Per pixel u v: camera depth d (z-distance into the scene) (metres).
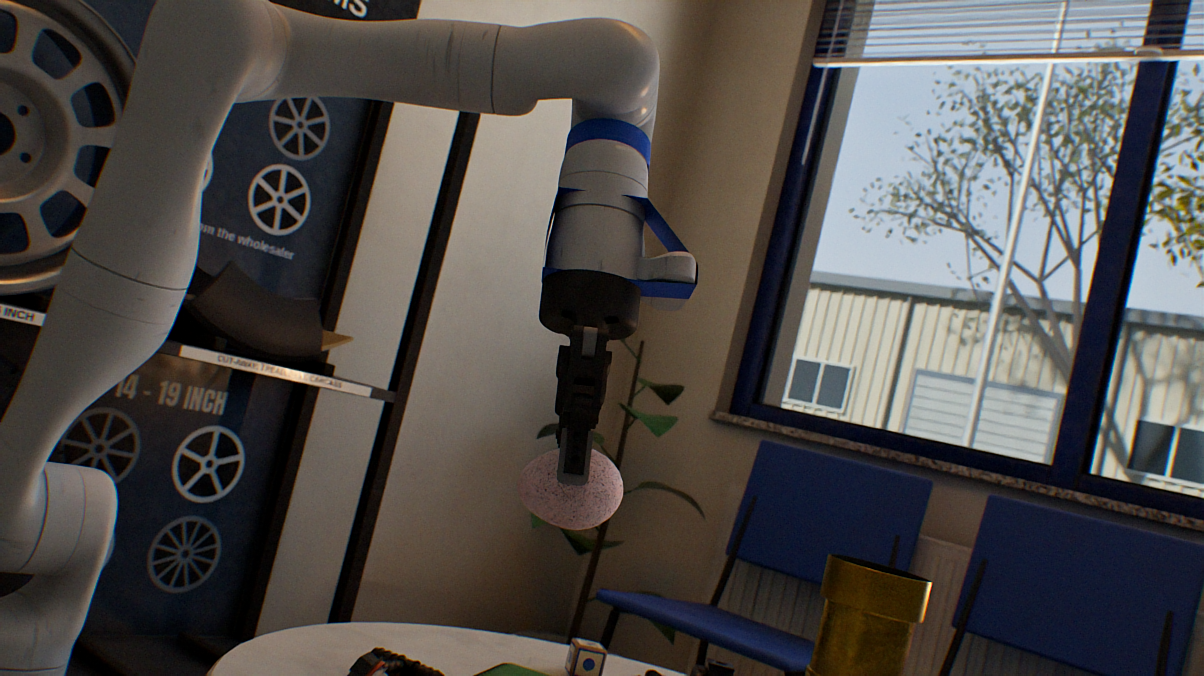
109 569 1.994
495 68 0.862
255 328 1.860
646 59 0.847
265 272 2.143
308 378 1.896
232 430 2.138
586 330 0.771
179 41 0.843
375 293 2.344
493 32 0.869
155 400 2.013
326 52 0.912
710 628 2.003
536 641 1.295
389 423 2.040
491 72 0.864
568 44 0.854
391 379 2.060
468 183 2.492
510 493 2.732
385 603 2.484
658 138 2.961
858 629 0.998
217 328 1.817
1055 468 2.325
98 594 1.985
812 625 2.429
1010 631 2.089
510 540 2.755
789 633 2.312
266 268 2.143
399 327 2.404
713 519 2.748
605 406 2.954
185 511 2.089
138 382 1.985
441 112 2.407
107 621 2.005
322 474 2.309
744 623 2.256
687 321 2.920
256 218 2.112
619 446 2.586
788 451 2.471
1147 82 2.367
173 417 2.044
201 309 1.788
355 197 2.243
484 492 2.665
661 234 0.860
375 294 2.345
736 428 2.759
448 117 2.423
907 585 0.994
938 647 2.253
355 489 2.378
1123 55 2.370
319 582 2.342
